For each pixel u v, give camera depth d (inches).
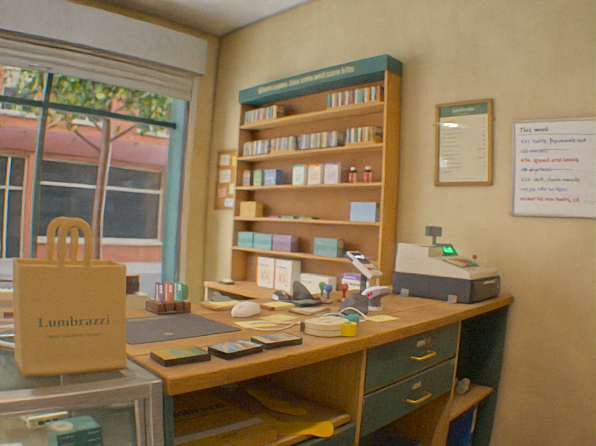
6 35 100.24
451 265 75.57
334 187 112.66
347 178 113.71
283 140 123.62
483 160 89.42
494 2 87.01
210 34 152.95
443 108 96.00
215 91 155.65
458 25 93.37
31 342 27.77
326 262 117.37
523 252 83.12
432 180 97.84
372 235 107.91
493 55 87.80
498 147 87.35
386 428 75.36
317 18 123.30
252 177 133.29
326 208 118.08
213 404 47.93
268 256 132.52
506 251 85.62
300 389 56.01
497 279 80.49
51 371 28.65
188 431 40.46
